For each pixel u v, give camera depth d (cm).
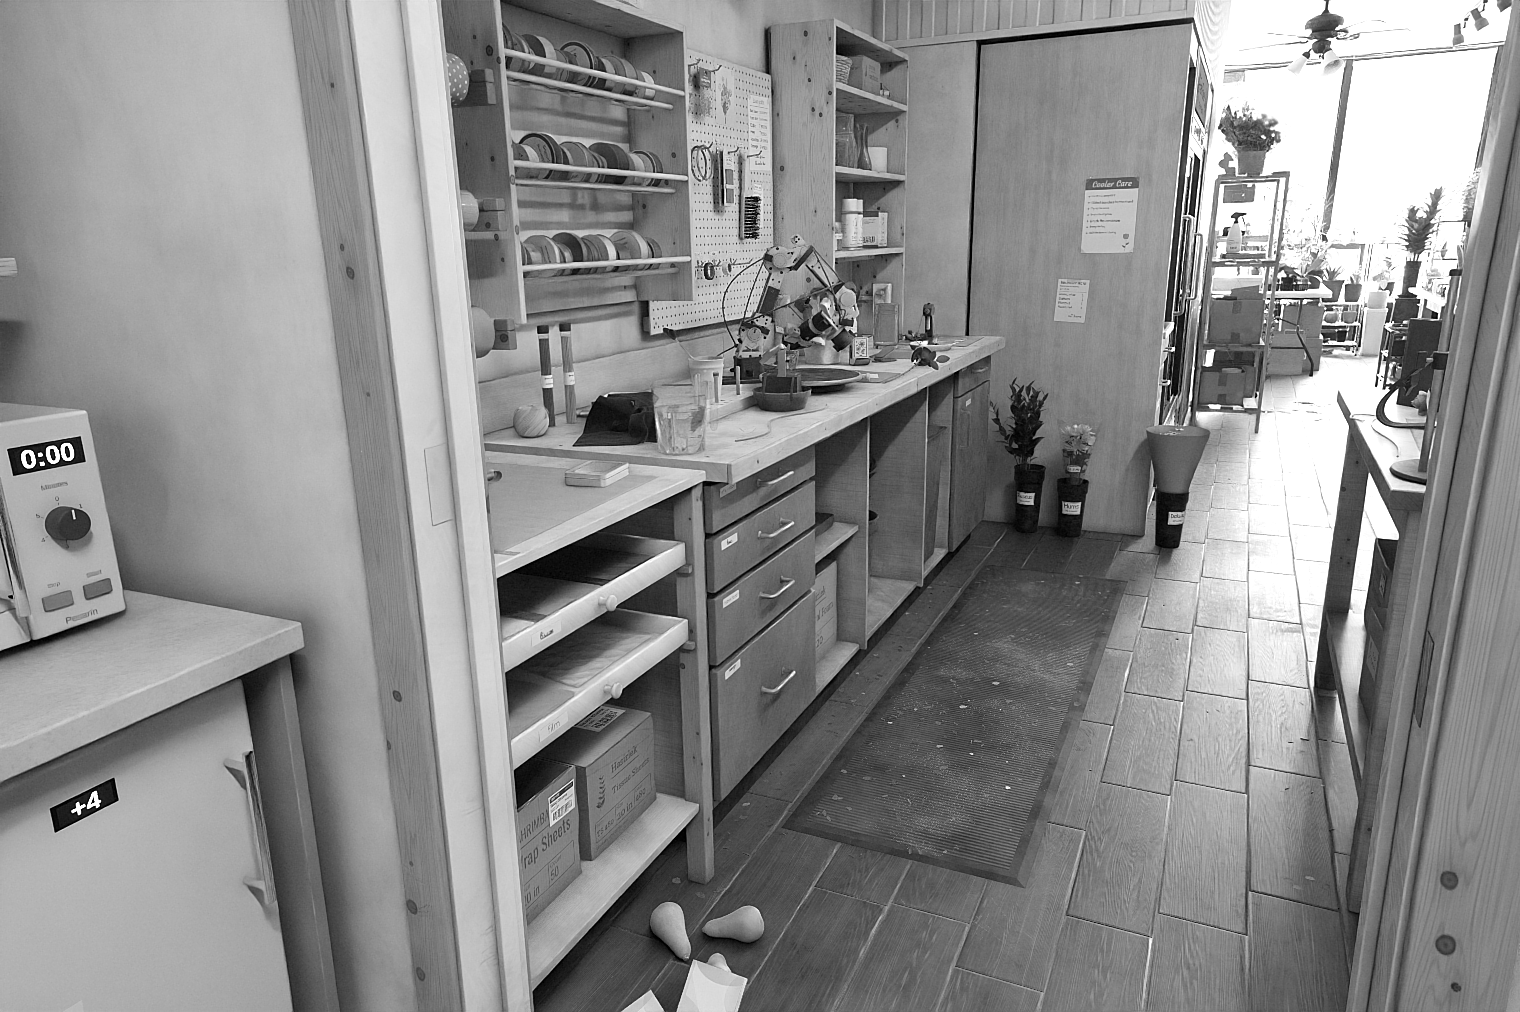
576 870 188.0
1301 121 1089.6
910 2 438.2
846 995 184.9
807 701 268.0
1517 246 66.9
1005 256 449.1
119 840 110.8
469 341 119.5
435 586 118.3
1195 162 567.4
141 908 113.9
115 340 127.7
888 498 361.9
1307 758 264.3
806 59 346.4
